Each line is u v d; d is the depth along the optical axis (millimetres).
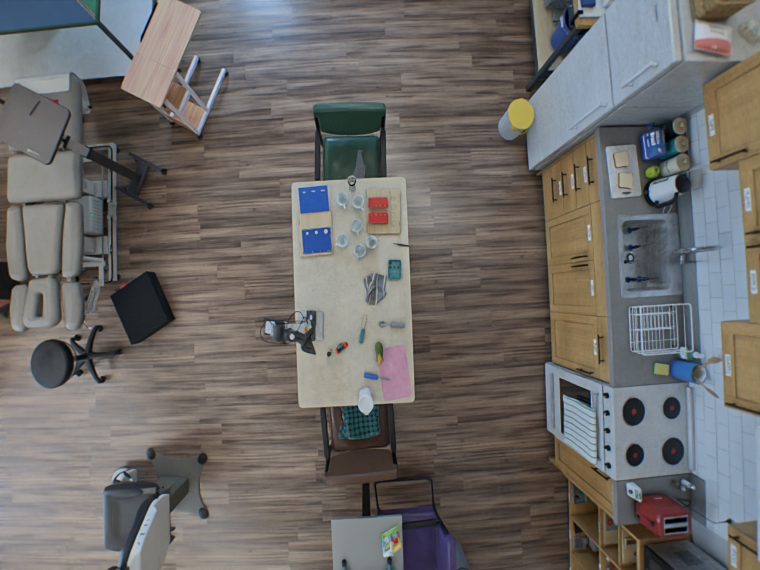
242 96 3100
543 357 3042
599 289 2295
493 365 3039
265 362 3034
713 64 1565
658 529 1927
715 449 1956
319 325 2298
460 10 3129
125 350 3033
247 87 3103
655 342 2140
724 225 1871
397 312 2311
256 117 3095
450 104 3103
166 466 2996
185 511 2985
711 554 1986
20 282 3048
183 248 3060
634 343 2139
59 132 2117
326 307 2310
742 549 1576
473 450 3018
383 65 3111
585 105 2214
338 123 2378
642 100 1890
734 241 1820
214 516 2995
